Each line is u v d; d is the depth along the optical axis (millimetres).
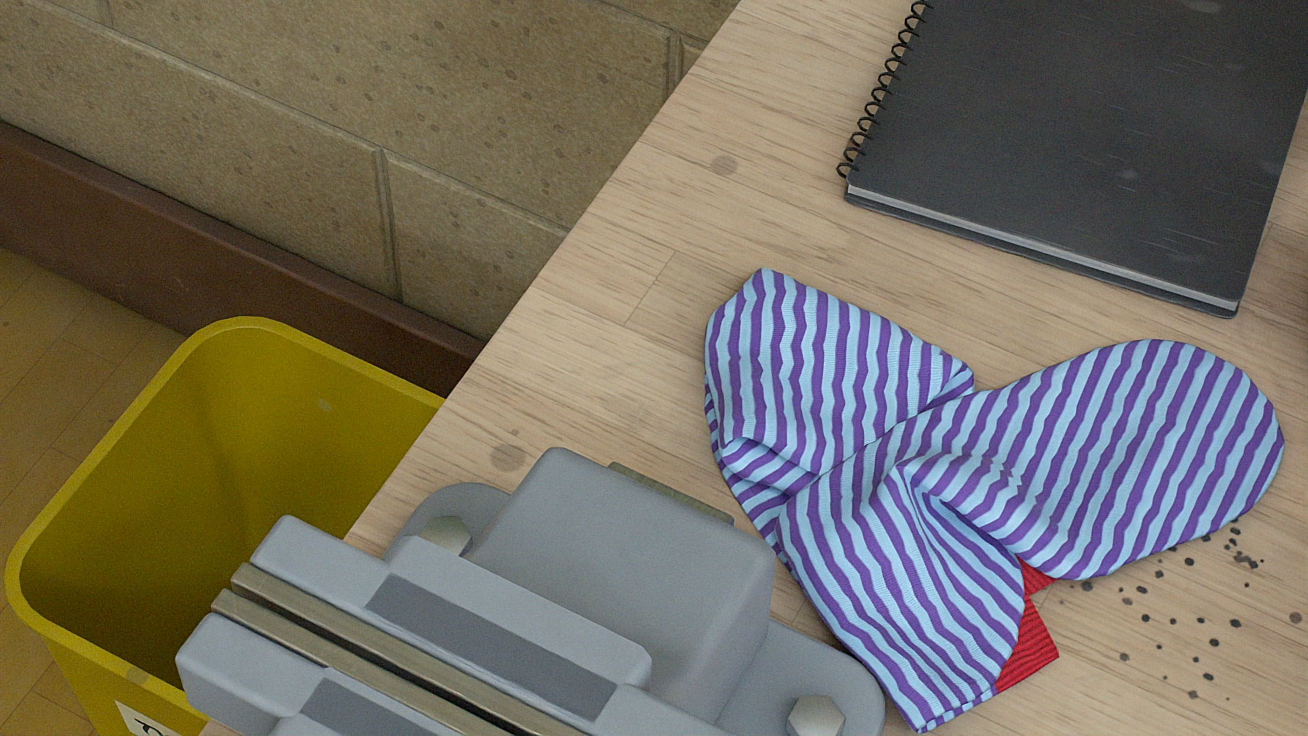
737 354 799
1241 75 884
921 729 724
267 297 1768
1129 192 849
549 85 1431
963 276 840
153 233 1784
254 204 1717
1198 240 836
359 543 769
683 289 834
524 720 592
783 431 770
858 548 745
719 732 591
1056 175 853
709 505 707
